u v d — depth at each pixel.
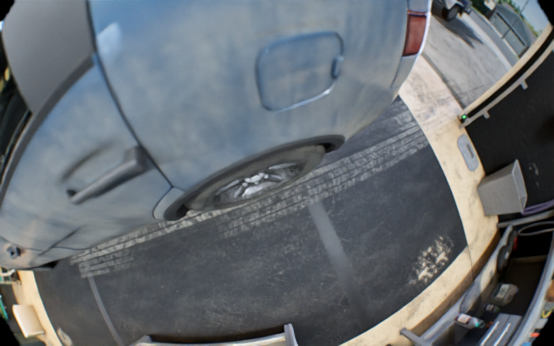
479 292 0.622
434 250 0.943
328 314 0.856
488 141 0.994
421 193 1.064
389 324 0.809
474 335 0.443
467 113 1.152
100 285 0.829
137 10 0.113
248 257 0.960
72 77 0.115
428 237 0.973
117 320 0.754
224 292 0.896
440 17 2.181
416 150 1.157
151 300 0.846
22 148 0.101
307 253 0.969
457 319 0.554
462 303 0.623
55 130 0.137
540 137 0.373
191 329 0.805
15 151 0.089
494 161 0.968
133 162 0.228
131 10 0.109
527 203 0.580
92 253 0.899
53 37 0.064
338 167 1.113
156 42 0.152
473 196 1.052
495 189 0.841
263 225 1.013
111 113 0.182
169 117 0.239
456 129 1.238
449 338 0.542
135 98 0.189
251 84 0.259
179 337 0.777
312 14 0.196
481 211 1.009
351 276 0.924
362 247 0.973
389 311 0.838
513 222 0.722
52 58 0.080
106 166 0.260
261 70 0.245
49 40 0.061
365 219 1.021
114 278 0.864
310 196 1.061
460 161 1.144
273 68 0.250
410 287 0.878
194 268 0.931
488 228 0.956
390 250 0.962
